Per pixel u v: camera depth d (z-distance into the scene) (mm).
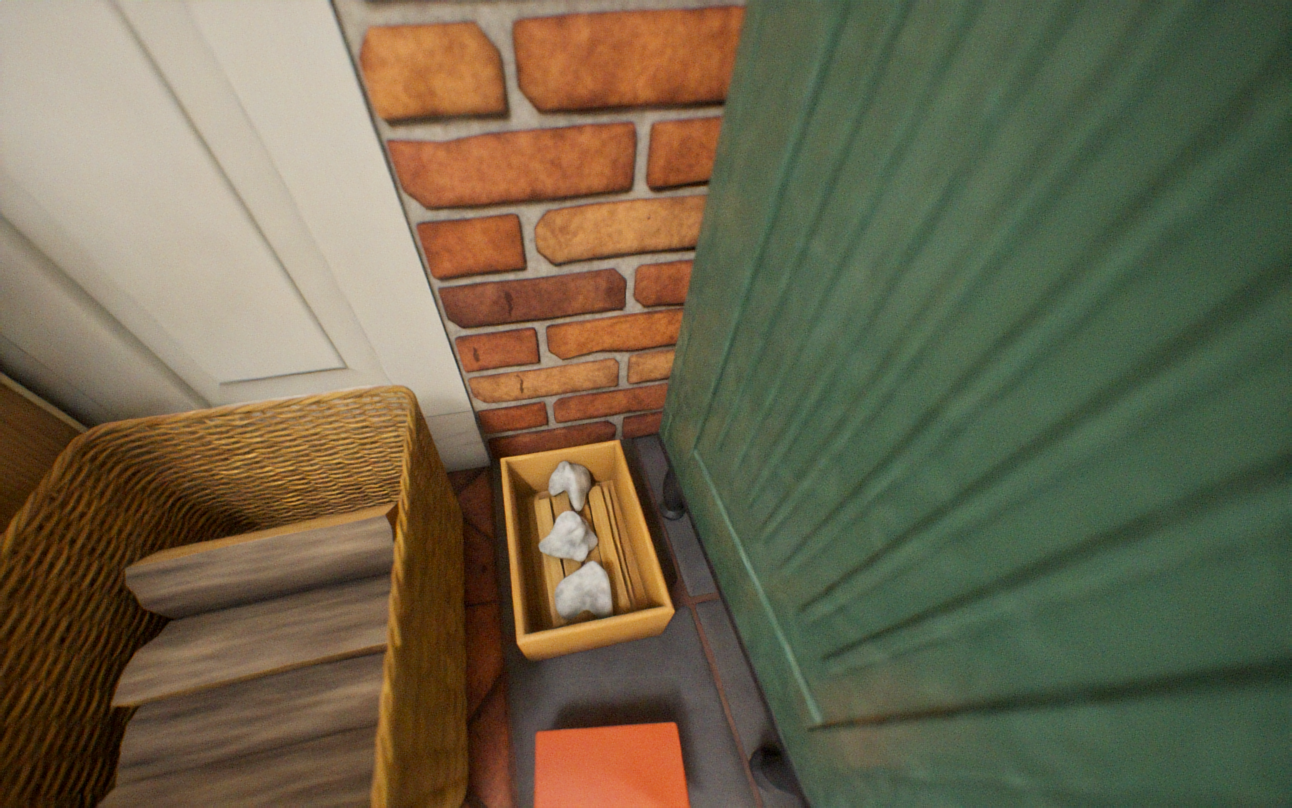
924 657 176
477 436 602
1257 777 90
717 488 362
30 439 396
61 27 248
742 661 487
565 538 512
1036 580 127
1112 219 101
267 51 270
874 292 167
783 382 242
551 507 588
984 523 143
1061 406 116
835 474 212
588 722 452
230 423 425
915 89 138
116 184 310
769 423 264
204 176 316
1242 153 80
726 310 286
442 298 428
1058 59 105
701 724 450
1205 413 92
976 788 162
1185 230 90
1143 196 95
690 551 572
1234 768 94
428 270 409
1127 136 96
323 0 257
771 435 264
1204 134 86
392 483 554
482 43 285
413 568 334
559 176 359
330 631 386
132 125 287
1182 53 87
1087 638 119
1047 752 131
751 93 227
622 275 453
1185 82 87
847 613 220
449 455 624
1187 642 100
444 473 516
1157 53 88
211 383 464
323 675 388
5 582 324
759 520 298
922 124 141
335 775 326
